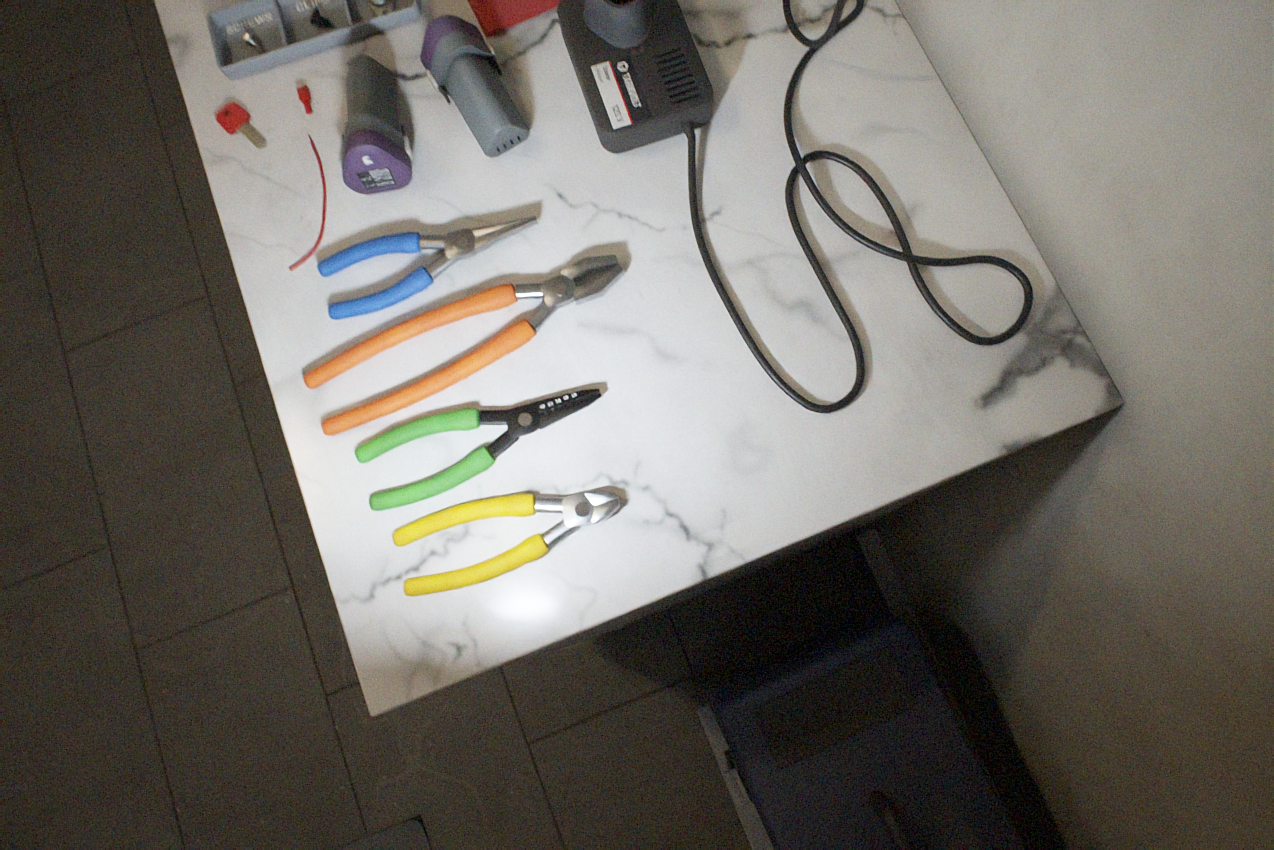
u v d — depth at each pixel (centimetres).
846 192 61.3
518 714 140.8
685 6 65.7
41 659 147.4
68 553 151.5
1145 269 49.5
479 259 61.7
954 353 58.1
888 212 60.2
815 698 91.3
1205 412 49.3
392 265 62.0
